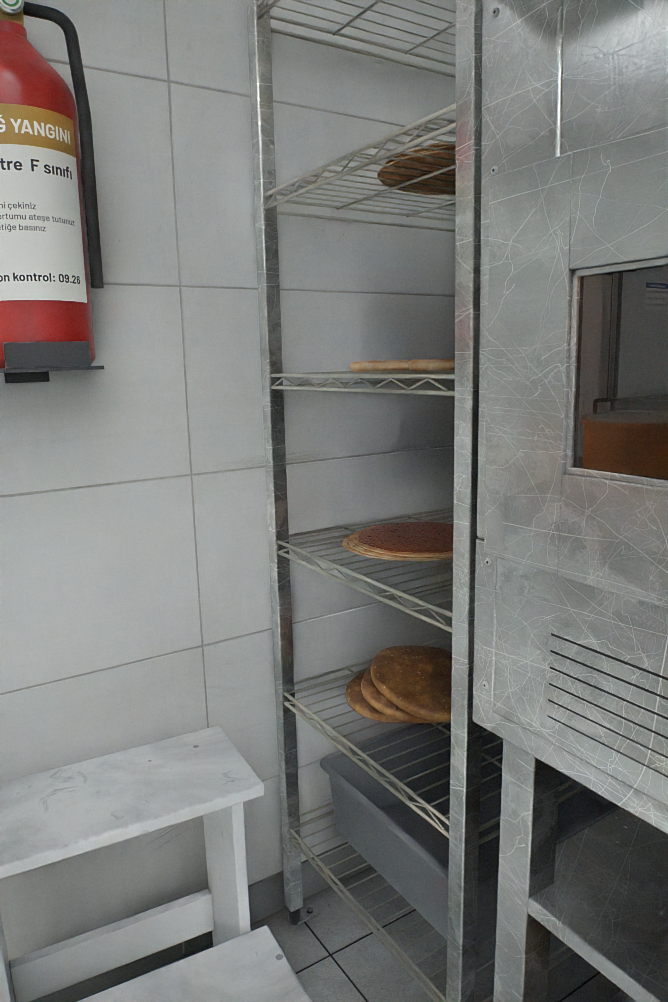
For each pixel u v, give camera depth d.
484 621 0.696
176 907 1.110
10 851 0.839
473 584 0.789
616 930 0.685
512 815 0.736
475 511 0.774
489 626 0.691
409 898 1.100
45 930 1.127
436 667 1.160
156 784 0.973
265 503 1.227
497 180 0.550
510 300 0.555
